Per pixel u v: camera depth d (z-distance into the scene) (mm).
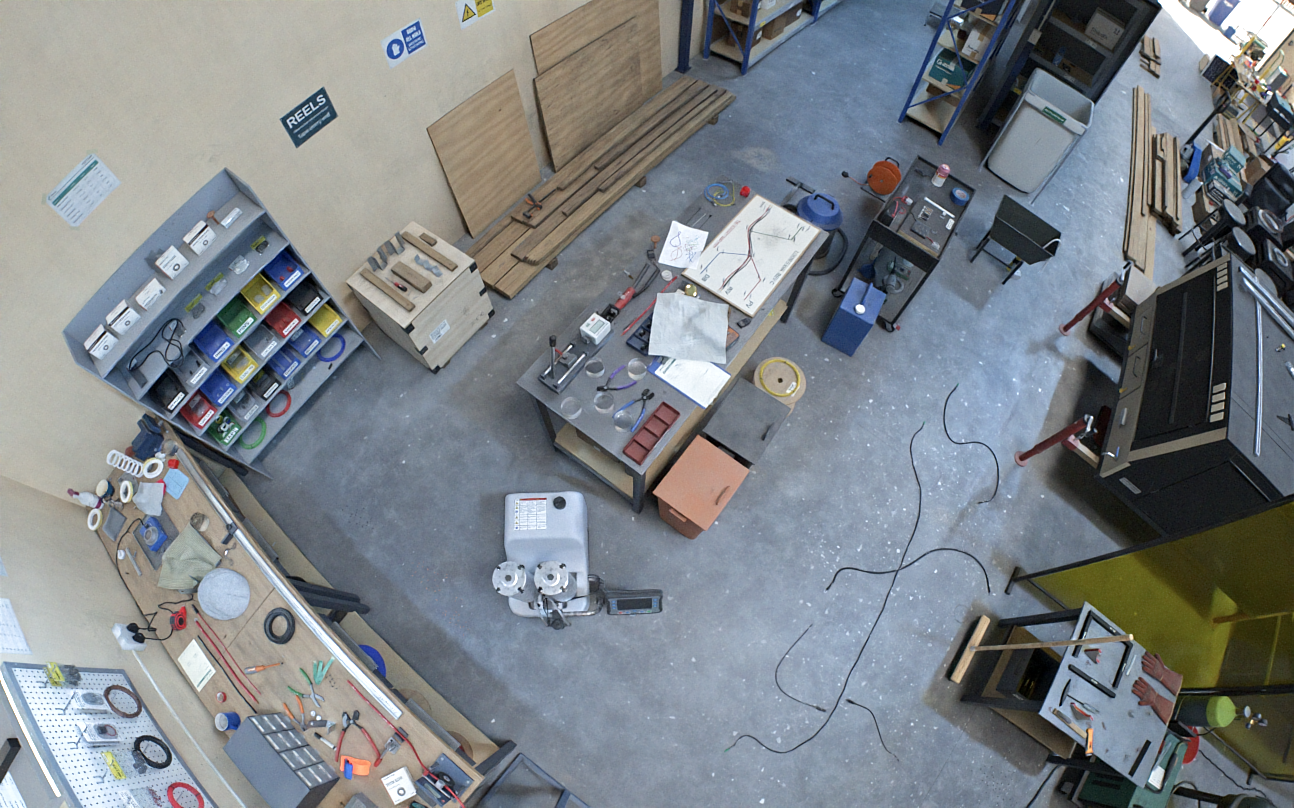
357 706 2007
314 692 2019
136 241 1954
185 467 2380
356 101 2552
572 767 2704
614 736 2771
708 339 2607
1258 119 5850
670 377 2565
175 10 1479
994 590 3032
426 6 2476
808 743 2739
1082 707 2034
